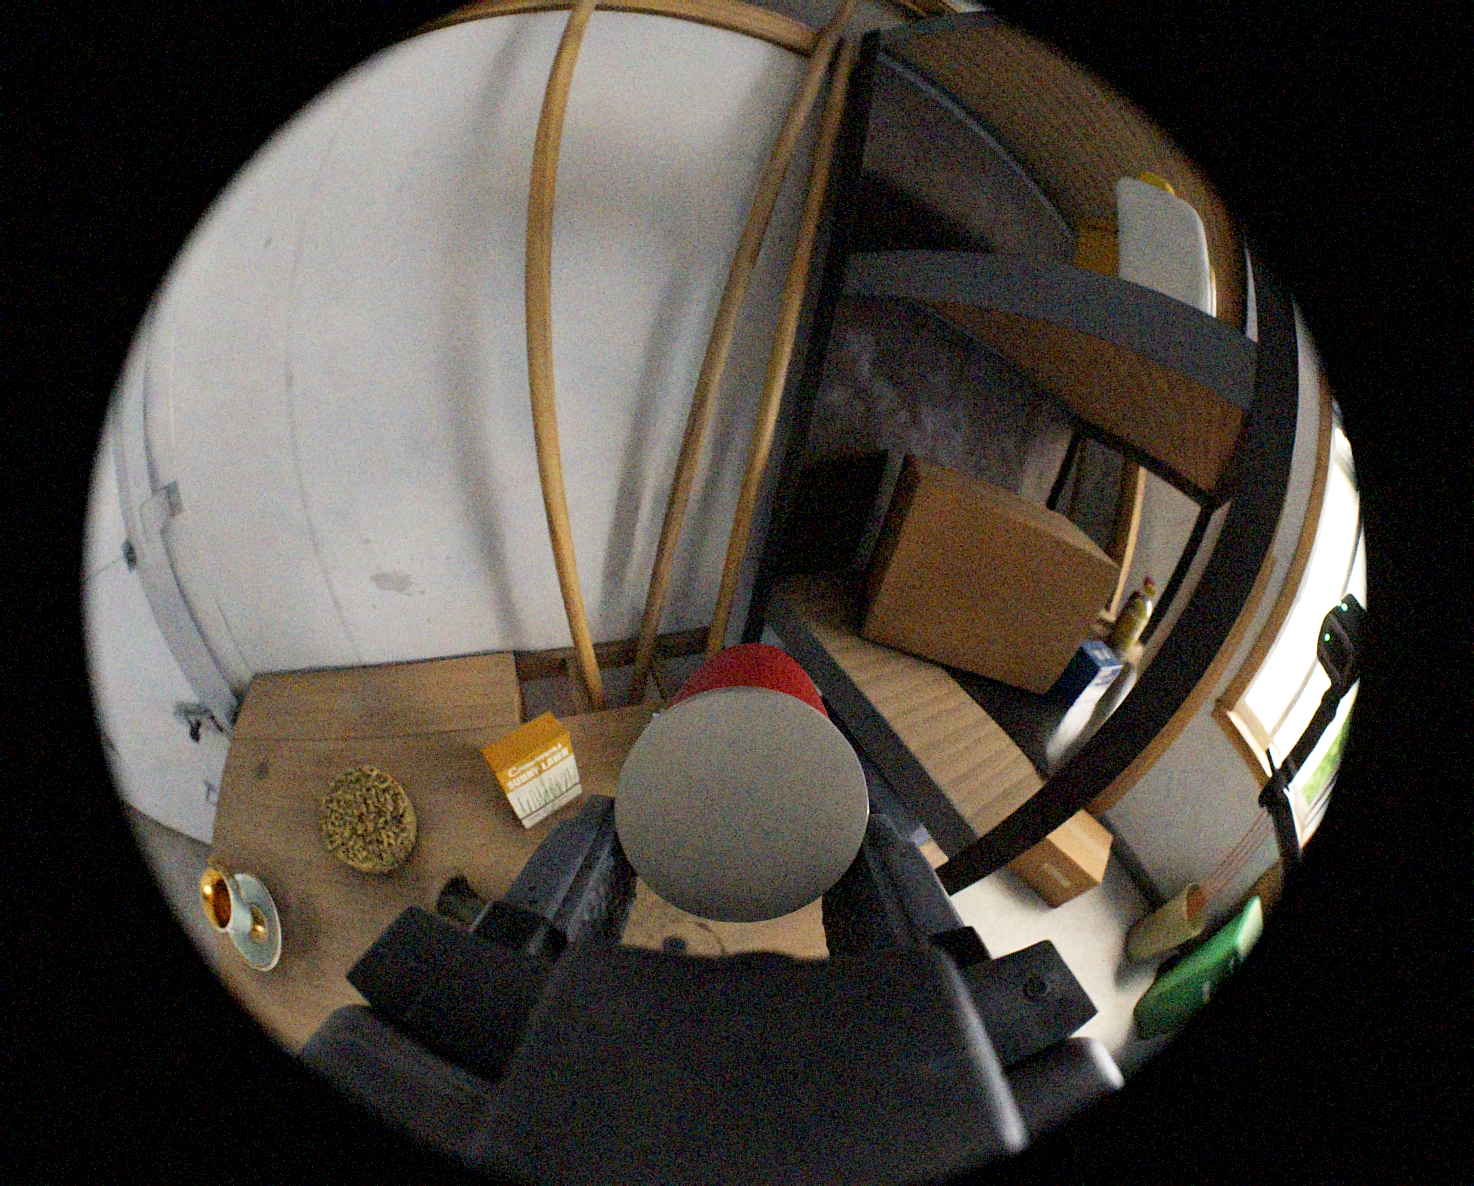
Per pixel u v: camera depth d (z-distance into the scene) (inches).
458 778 13.53
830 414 18.35
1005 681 17.44
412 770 12.99
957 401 21.10
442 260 9.36
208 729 9.50
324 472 11.42
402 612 16.93
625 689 26.96
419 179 6.24
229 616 10.49
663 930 10.47
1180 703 4.74
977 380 20.73
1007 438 25.32
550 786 12.62
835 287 13.72
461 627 19.07
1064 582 14.13
